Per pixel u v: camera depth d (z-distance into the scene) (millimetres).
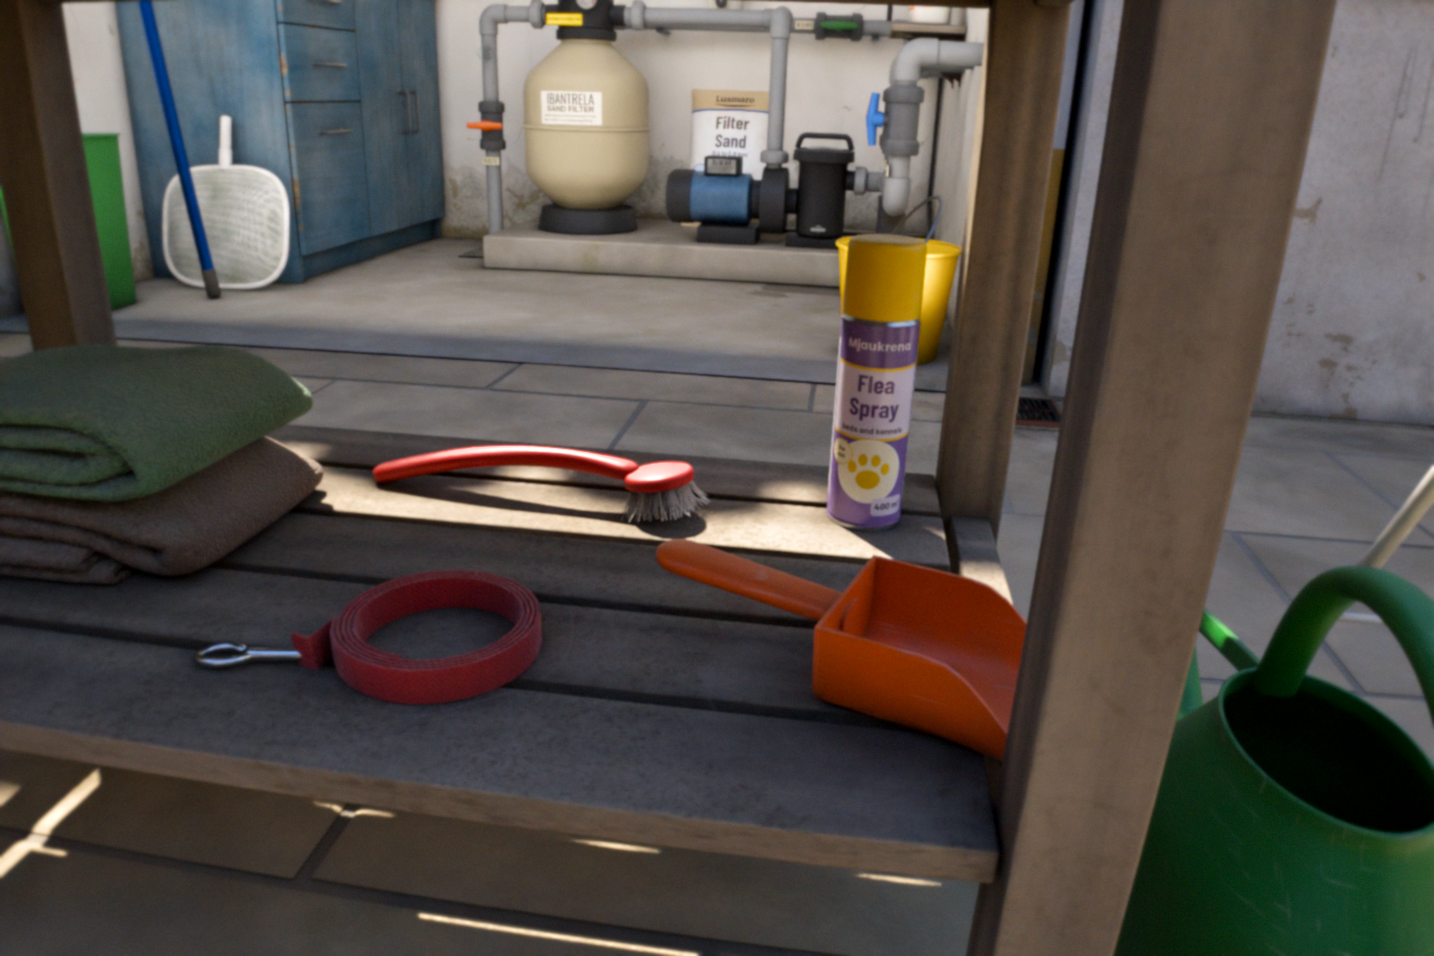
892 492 685
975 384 729
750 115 3297
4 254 2255
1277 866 460
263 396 653
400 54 3147
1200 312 299
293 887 676
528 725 465
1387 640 1045
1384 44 1603
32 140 759
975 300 707
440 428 1604
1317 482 1505
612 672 511
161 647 515
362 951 624
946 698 441
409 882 682
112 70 2541
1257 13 267
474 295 2638
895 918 668
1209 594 1137
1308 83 272
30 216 784
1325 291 1762
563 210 3092
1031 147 665
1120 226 300
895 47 3232
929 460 1538
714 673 514
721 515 707
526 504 714
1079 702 354
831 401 1822
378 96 3029
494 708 477
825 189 2901
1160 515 324
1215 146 281
